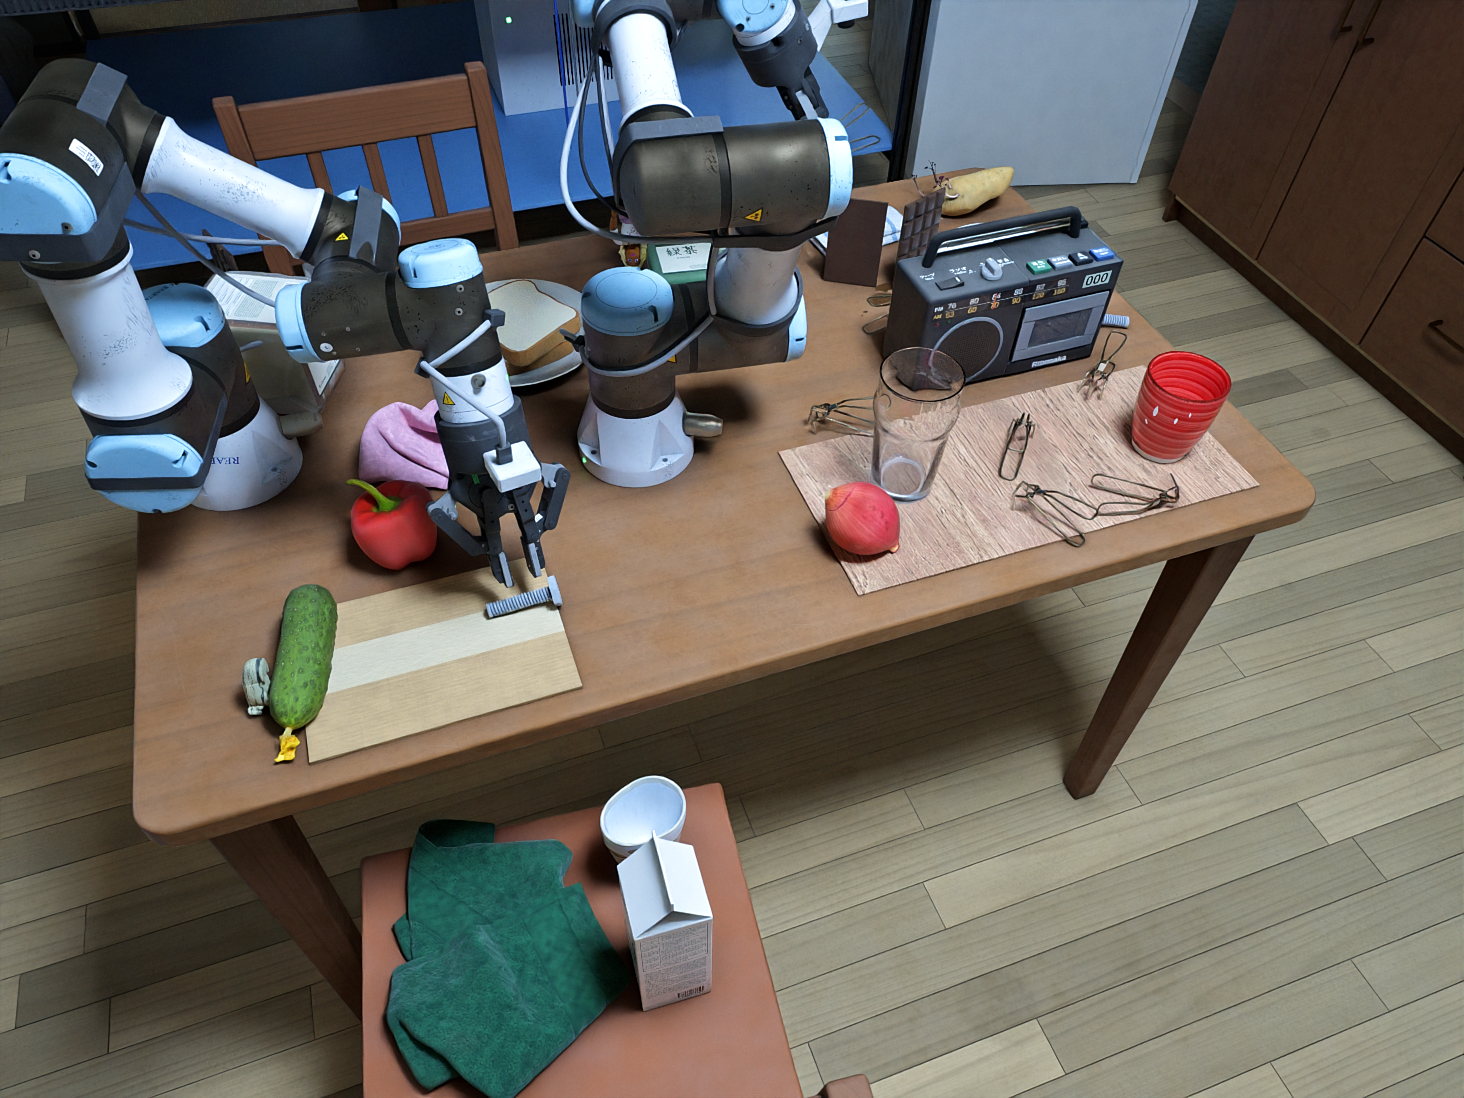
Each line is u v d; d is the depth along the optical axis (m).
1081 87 2.708
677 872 0.906
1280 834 1.638
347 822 1.619
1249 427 1.210
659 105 0.815
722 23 3.028
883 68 3.167
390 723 0.923
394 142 2.541
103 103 0.789
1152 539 1.092
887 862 1.592
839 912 1.540
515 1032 0.977
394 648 0.976
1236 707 1.790
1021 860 1.599
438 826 1.136
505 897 1.084
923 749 1.723
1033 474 1.148
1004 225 1.162
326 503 1.102
